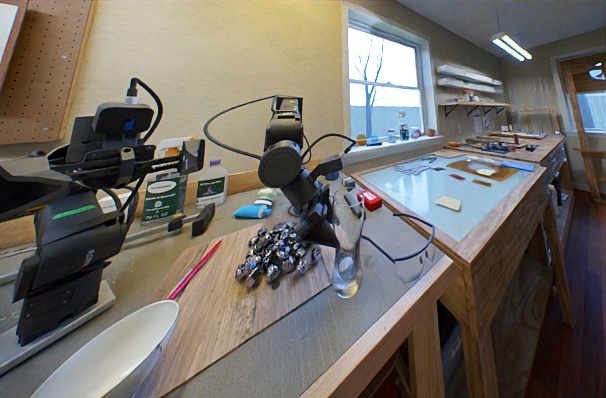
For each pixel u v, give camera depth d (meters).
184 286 0.282
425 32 1.694
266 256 0.320
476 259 0.370
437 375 0.307
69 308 0.233
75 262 0.231
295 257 0.323
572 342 0.748
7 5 0.418
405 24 1.511
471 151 1.336
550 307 0.884
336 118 0.971
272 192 0.534
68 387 0.163
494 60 2.905
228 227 0.444
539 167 0.939
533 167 0.922
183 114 0.612
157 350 0.174
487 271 0.390
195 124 0.626
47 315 0.220
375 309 0.245
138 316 0.207
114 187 0.204
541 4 1.588
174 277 0.303
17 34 0.421
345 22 1.096
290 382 0.179
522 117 2.726
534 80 2.617
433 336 0.315
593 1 1.569
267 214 0.500
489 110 2.221
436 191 0.700
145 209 0.460
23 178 0.142
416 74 1.718
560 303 0.832
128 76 0.551
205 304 0.256
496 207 0.557
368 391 0.231
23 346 0.206
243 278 0.296
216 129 0.659
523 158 1.070
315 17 0.988
